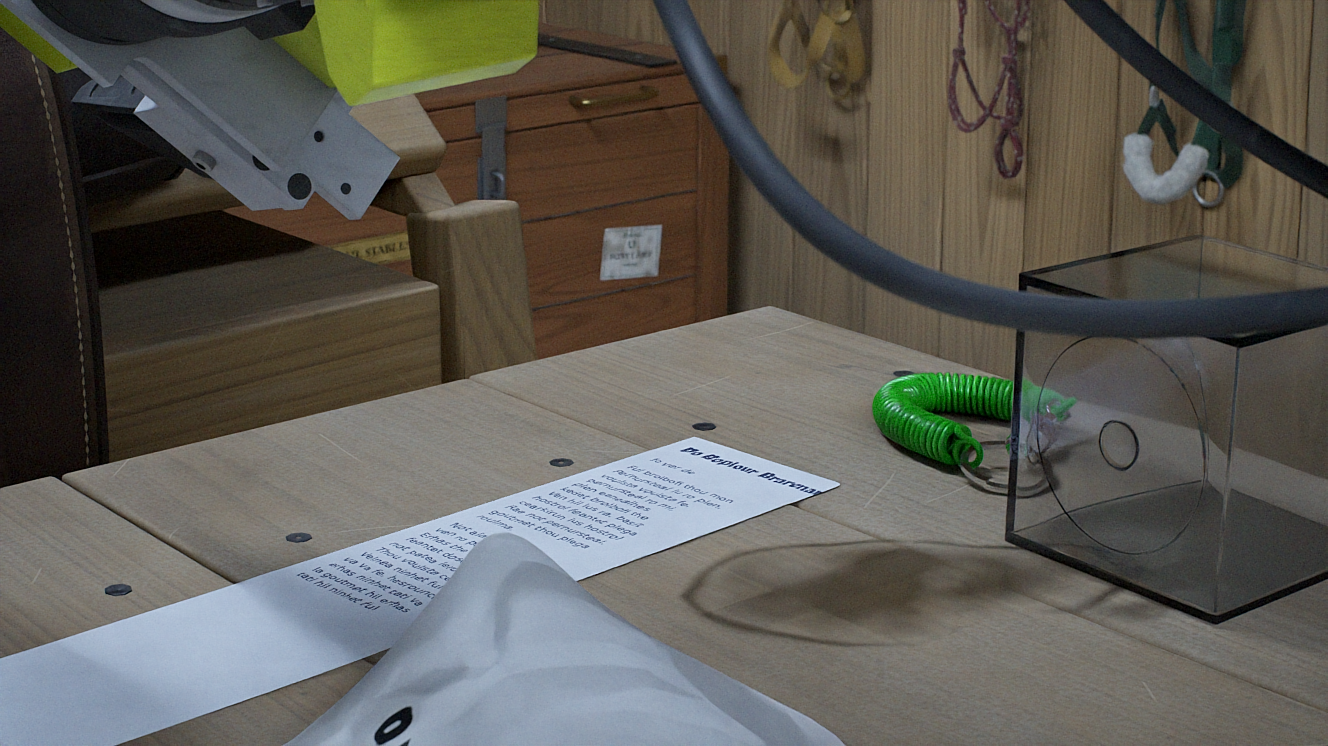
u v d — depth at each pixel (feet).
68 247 2.672
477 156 9.677
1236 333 0.927
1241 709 1.757
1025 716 1.753
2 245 2.617
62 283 2.671
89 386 2.711
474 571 1.542
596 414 2.450
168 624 1.914
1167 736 1.716
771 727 1.447
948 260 9.868
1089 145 9.140
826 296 10.496
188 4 1.582
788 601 1.971
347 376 3.189
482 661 1.438
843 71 10.012
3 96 2.616
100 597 1.971
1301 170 1.180
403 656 1.502
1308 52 8.243
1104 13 1.191
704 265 10.625
